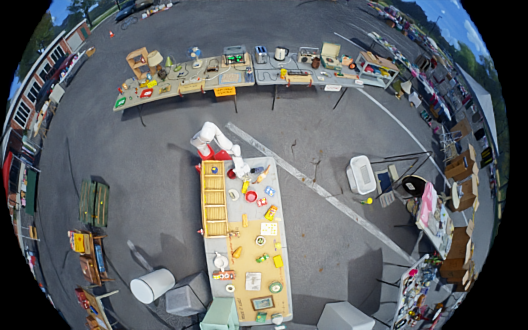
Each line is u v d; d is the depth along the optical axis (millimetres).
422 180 1666
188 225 2042
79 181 2127
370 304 1414
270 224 1413
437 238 1143
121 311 1155
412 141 2664
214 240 1342
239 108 2785
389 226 1991
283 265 1235
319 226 2068
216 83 2050
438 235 1103
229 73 2129
